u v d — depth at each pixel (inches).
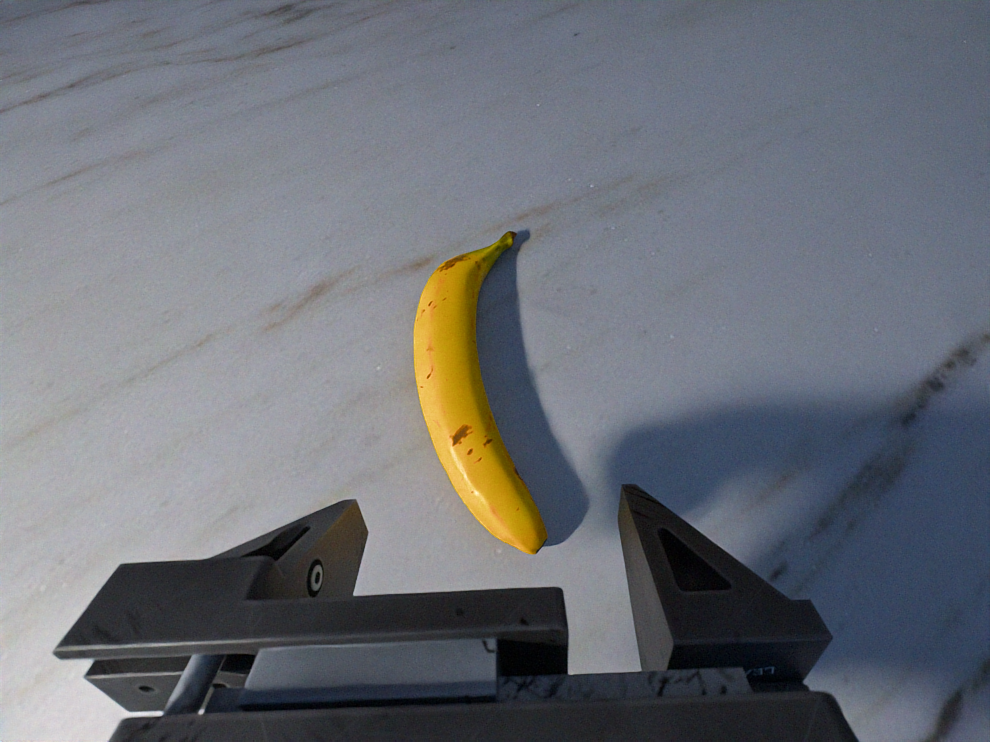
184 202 11.00
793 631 3.60
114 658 3.25
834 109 13.24
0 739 6.62
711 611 3.78
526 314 9.96
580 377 9.36
